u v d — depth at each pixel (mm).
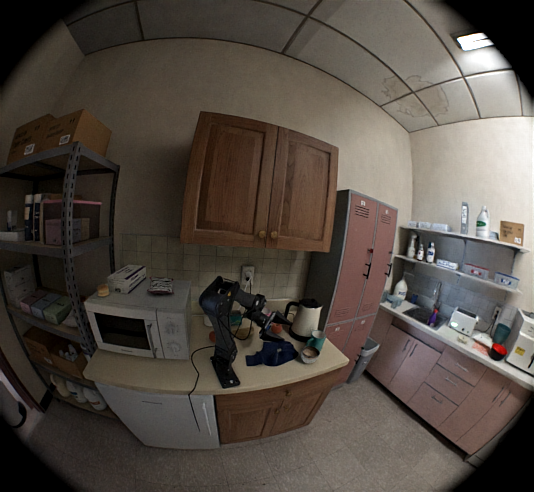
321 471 459
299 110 1015
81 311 471
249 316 754
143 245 887
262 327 748
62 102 389
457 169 940
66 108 436
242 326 995
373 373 1325
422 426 531
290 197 802
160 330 572
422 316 1253
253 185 743
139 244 878
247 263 1101
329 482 347
